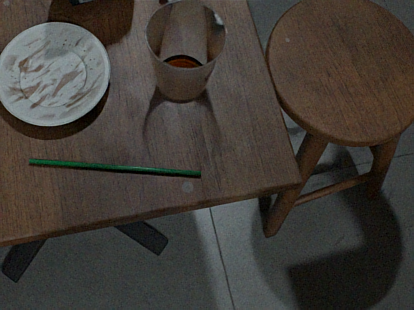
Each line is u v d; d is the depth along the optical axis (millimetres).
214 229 1540
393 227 1572
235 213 1557
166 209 834
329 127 1150
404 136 1665
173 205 835
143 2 943
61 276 1471
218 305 1474
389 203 1594
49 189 830
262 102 897
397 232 1568
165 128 873
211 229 1538
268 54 1196
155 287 1479
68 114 852
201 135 873
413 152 1650
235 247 1527
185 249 1516
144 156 856
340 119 1158
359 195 1596
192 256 1511
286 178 860
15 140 851
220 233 1536
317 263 1526
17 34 909
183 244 1520
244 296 1486
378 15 1248
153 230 1491
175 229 1532
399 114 1171
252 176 857
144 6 940
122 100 883
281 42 1206
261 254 1525
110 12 933
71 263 1484
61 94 873
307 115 1155
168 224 1535
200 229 1536
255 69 915
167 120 877
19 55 884
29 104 860
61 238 1503
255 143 874
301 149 1268
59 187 832
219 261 1512
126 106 880
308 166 1285
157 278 1487
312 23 1228
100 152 854
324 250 1539
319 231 1555
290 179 860
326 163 1620
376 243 1554
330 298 1498
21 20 918
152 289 1477
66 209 823
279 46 1203
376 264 1535
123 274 1484
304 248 1538
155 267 1496
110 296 1463
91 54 890
